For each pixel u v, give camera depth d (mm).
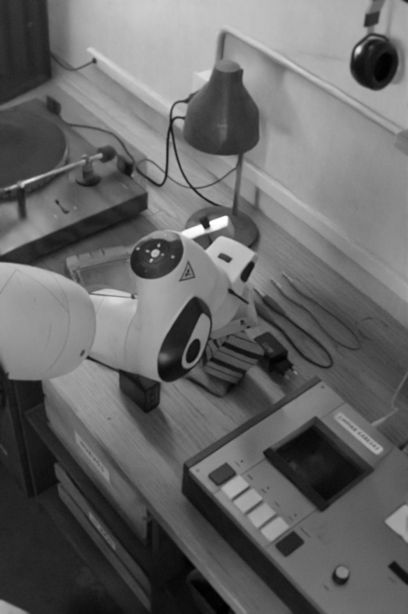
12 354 688
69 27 1930
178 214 1592
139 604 1764
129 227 1555
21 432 1764
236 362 1216
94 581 1888
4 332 670
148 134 1790
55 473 1941
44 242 1434
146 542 1492
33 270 733
